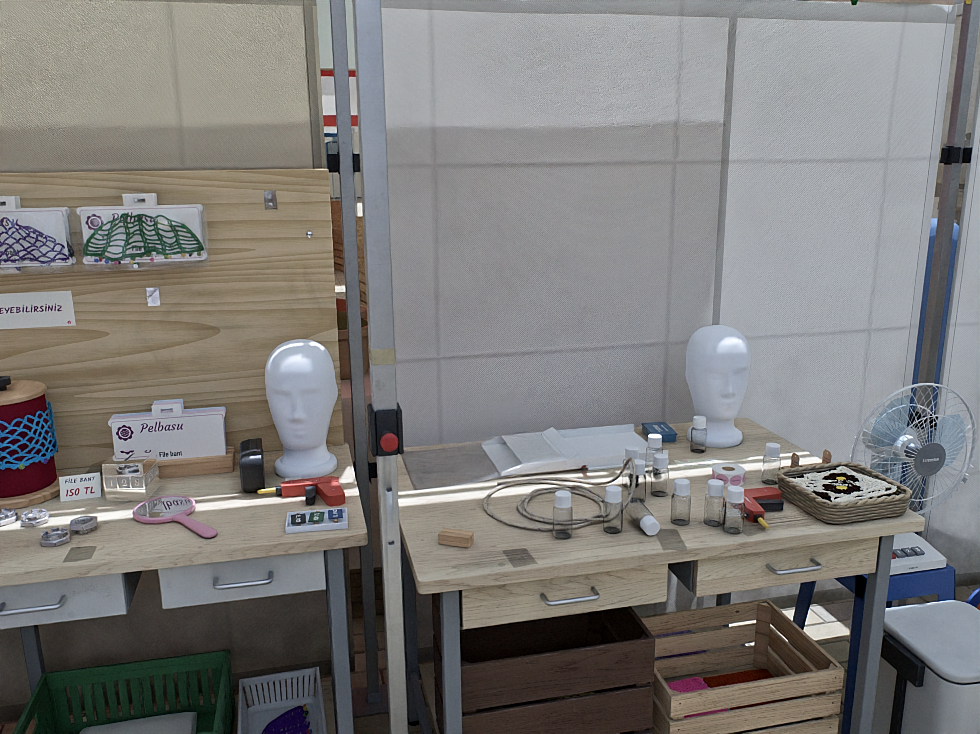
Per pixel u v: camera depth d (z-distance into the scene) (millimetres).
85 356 1814
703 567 1570
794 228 2245
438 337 2088
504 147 2011
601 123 2051
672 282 2201
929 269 2703
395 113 1934
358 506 1644
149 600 2082
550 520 1625
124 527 1562
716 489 1589
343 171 1926
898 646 1832
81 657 2078
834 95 2180
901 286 2367
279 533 1530
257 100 1863
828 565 1637
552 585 1504
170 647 2124
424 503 1730
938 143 2284
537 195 2059
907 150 2267
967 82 2239
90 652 2080
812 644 1882
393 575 1481
